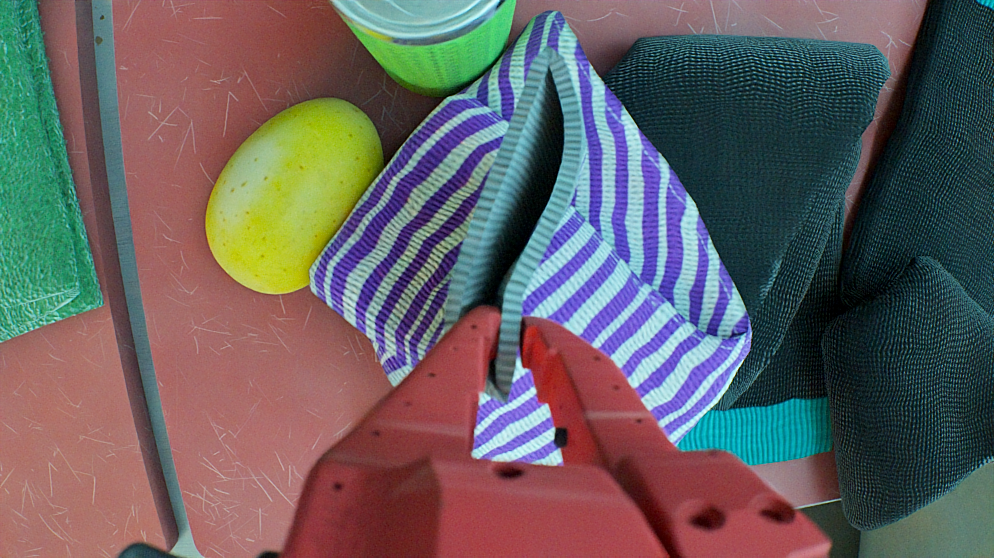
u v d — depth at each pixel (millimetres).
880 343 241
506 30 207
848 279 266
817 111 228
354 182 232
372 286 216
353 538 77
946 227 264
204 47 259
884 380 243
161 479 296
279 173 221
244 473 284
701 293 224
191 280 272
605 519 74
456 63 194
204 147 265
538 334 141
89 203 266
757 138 231
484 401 217
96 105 272
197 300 273
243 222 221
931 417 241
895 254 268
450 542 69
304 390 280
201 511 287
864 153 272
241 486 285
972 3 254
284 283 233
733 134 232
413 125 266
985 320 242
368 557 73
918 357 239
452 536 70
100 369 276
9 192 245
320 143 226
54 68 257
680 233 224
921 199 263
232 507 287
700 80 233
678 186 223
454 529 71
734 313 218
